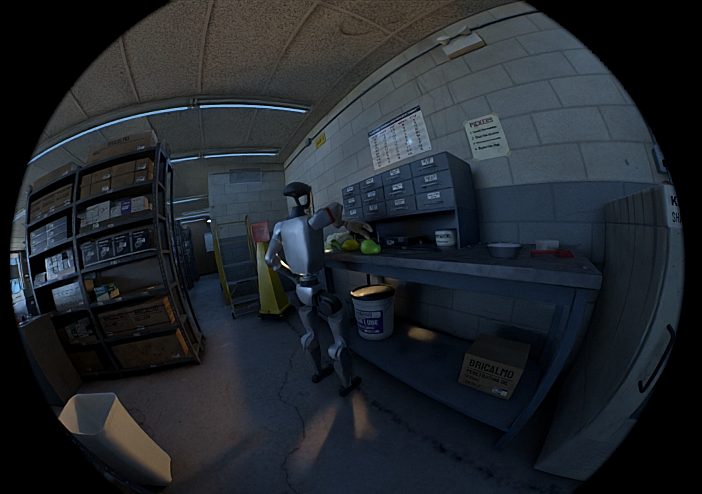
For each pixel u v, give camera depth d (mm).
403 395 923
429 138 998
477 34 328
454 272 524
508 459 298
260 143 2255
